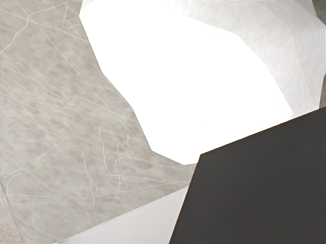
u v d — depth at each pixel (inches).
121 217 2.78
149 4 6.35
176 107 6.53
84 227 11.43
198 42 6.20
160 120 6.58
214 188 2.52
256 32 6.18
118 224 2.75
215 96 6.47
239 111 6.63
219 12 6.19
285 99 6.52
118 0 6.62
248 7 6.23
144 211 2.73
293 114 6.59
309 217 2.10
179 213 2.49
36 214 11.60
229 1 6.21
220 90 6.44
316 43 6.57
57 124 10.12
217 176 2.58
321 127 2.53
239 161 2.60
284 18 6.28
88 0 6.94
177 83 6.36
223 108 6.62
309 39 6.51
